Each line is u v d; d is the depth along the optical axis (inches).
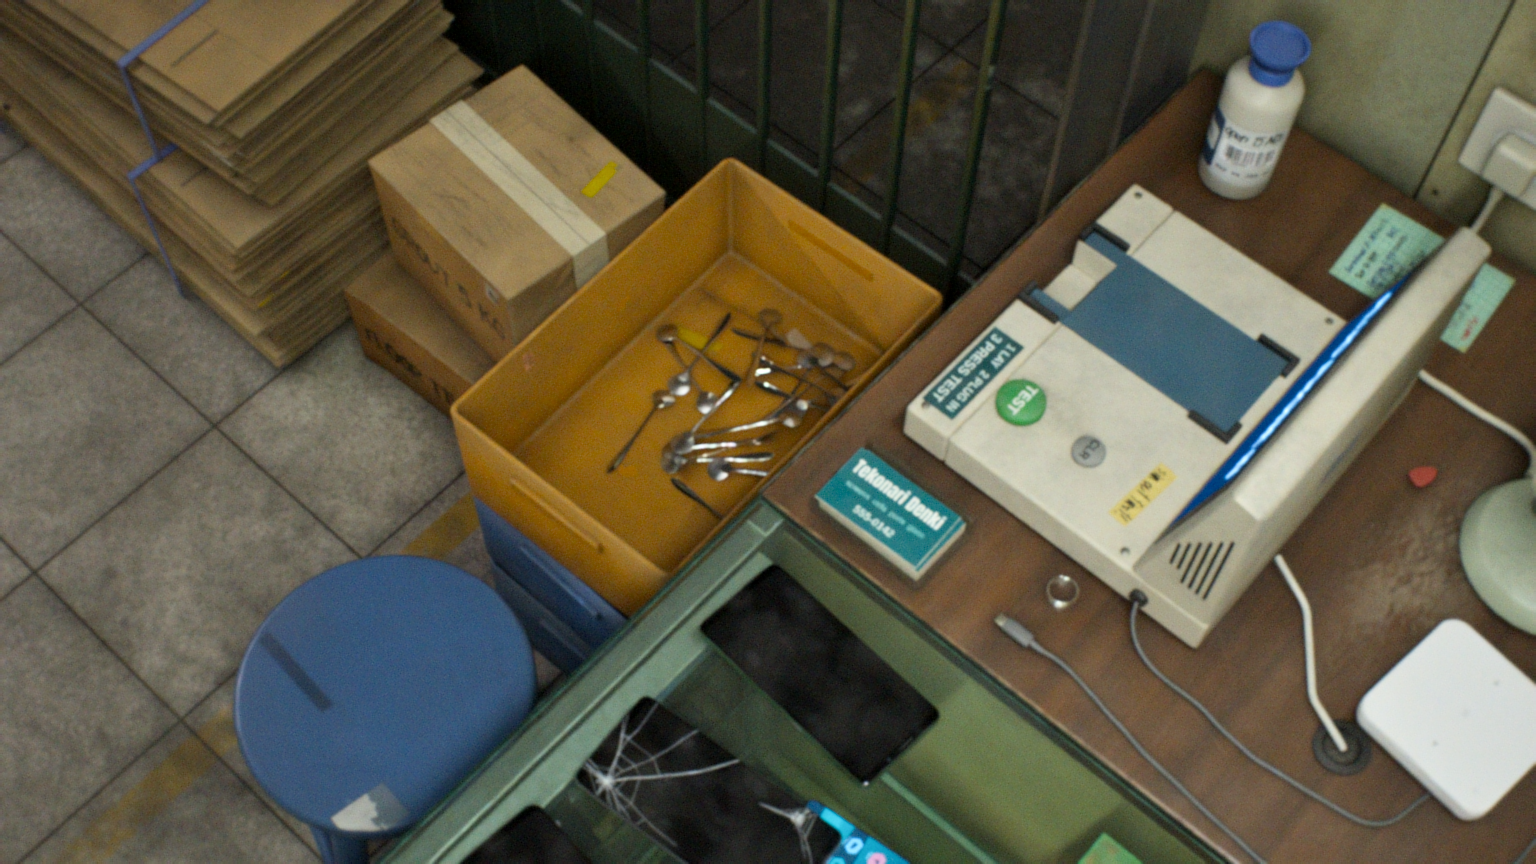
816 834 44.57
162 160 89.24
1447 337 53.06
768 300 81.20
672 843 44.43
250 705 66.39
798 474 50.39
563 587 75.25
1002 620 47.93
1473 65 51.76
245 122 83.19
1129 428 49.45
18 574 88.73
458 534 90.22
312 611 68.46
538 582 78.68
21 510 90.62
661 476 76.38
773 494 50.05
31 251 99.15
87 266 98.64
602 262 83.85
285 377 94.98
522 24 95.70
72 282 98.07
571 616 78.41
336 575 69.23
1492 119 52.08
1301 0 54.76
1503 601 47.83
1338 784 45.78
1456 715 45.82
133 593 88.28
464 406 70.96
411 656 67.63
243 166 84.63
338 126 89.64
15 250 99.18
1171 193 55.79
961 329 53.01
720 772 45.41
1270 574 48.91
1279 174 56.26
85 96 91.42
